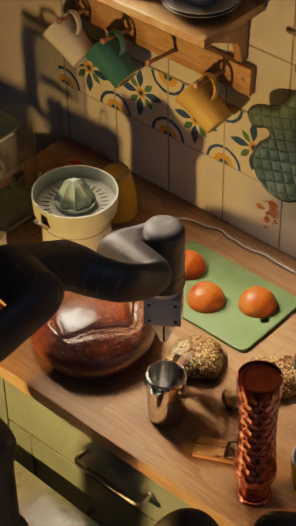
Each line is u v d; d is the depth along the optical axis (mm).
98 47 2660
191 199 2855
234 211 2777
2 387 2581
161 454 2328
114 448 2357
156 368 2381
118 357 2435
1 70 3115
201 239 2773
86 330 2448
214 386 2451
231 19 2369
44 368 2492
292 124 2429
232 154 2688
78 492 2599
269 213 2703
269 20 2434
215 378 2467
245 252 2739
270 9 2418
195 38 2330
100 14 2724
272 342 2537
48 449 2581
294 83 2471
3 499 2307
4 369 2494
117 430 2372
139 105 2812
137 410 2408
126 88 2813
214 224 2810
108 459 2435
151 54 2705
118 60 2663
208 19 2370
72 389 2450
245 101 2585
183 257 2306
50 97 3036
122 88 2822
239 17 2374
